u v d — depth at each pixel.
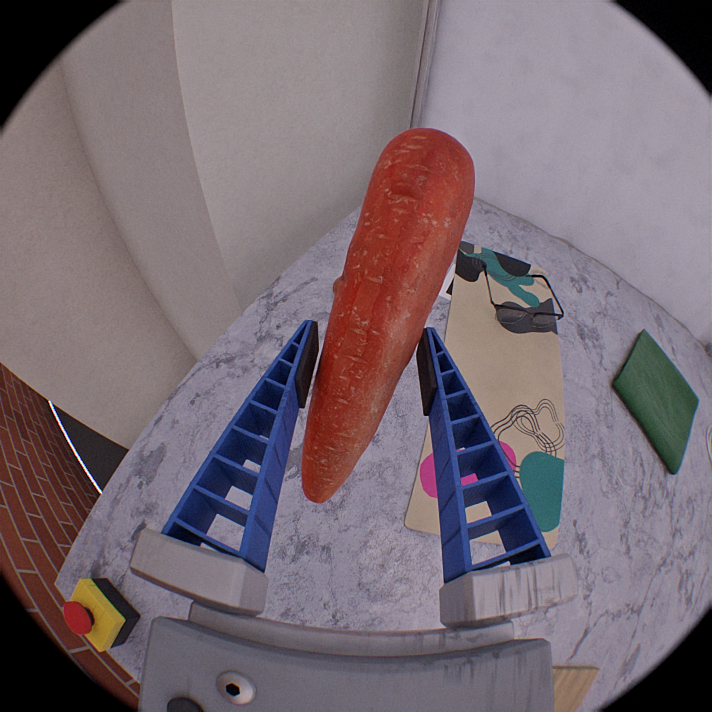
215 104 0.254
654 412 0.355
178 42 0.149
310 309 0.439
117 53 0.156
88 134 0.334
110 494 0.257
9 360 0.401
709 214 0.311
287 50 0.273
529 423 0.357
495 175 0.620
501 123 0.509
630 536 0.260
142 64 0.174
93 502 0.777
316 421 0.104
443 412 0.080
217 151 0.307
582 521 0.283
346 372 0.097
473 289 0.486
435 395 0.091
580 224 0.586
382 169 0.088
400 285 0.089
